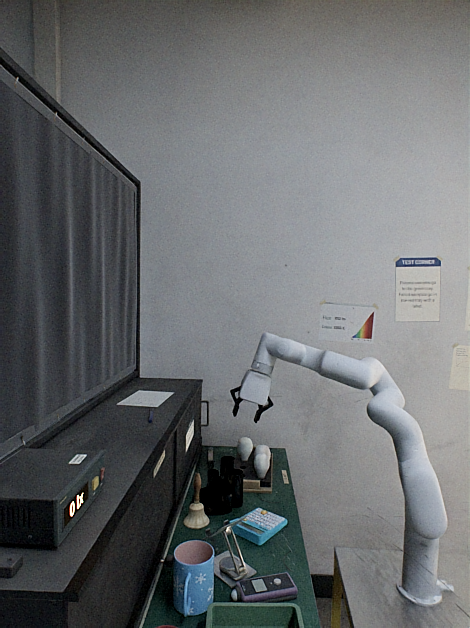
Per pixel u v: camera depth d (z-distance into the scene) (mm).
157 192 1935
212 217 1933
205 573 940
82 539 671
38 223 1026
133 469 937
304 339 1958
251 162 1908
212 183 1922
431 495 1093
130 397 1558
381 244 1912
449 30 1833
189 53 1884
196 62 1885
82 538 674
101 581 680
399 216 1900
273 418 1991
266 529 1251
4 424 899
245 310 1958
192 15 1871
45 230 1058
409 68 1851
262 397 1428
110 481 876
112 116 1917
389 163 1884
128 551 829
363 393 1965
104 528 703
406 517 1226
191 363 1987
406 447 1175
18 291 931
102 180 1438
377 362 1293
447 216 1891
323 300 1939
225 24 1868
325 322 1946
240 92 1887
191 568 928
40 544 638
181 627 905
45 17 1853
